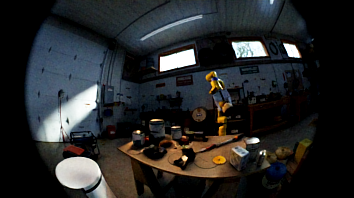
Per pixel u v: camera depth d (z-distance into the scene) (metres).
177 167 0.347
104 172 0.629
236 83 2.243
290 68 1.047
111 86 2.515
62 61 0.860
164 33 2.763
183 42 3.215
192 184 0.436
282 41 1.148
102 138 1.868
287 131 0.640
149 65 3.351
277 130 1.010
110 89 2.470
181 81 3.055
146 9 1.633
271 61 1.578
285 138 0.531
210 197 0.200
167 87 3.274
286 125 0.811
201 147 0.553
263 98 1.458
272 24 1.029
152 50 3.799
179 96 2.827
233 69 2.316
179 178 0.535
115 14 1.480
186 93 2.929
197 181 0.465
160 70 3.524
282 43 1.149
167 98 3.219
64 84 1.002
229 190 0.170
